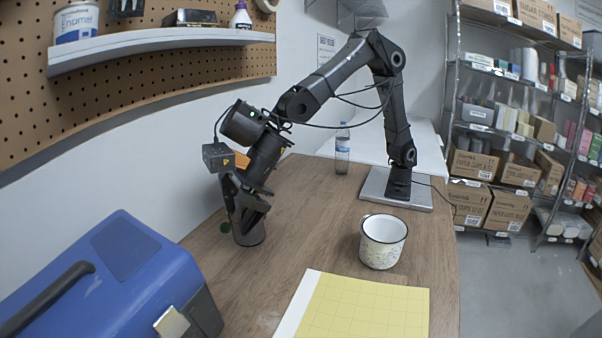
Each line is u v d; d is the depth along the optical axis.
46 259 0.154
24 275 0.106
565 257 1.085
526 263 1.231
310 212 0.603
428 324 0.291
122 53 0.232
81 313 0.104
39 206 0.153
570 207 1.372
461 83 1.604
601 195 0.823
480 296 1.112
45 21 0.095
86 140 0.246
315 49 1.059
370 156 1.020
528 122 1.166
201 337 0.238
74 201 0.228
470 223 1.533
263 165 0.432
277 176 0.784
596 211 0.950
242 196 0.396
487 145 1.418
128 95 0.297
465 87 1.602
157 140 0.408
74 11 0.105
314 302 0.355
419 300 0.340
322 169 0.832
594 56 0.534
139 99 0.323
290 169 0.832
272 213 0.597
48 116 0.150
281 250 0.477
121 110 0.291
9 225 0.096
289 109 0.419
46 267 0.125
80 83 0.195
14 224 0.105
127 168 0.344
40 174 0.156
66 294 0.112
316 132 1.259
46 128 0.150
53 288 0.096
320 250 0.478
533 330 0.682
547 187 1.125
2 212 0.088
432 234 0.505
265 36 0.489
